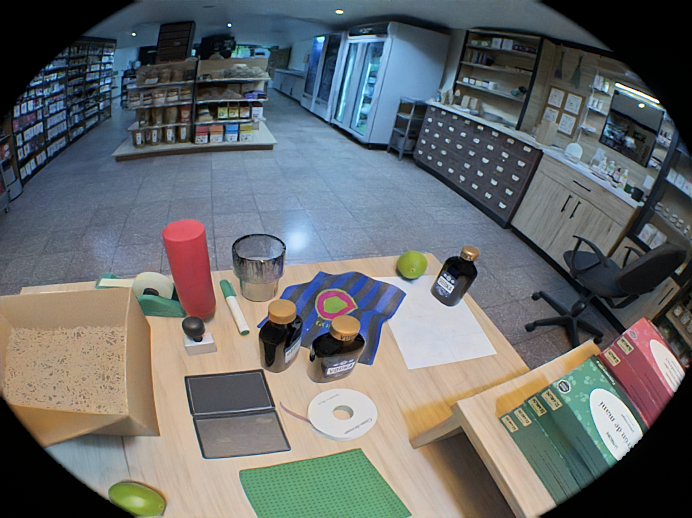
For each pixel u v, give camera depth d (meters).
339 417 0.391
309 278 0.624
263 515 0.235
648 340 0.211
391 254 2.060
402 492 0.291
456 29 2.807
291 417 0.382
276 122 4.762
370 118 3.576
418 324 0.557
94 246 1.722
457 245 2.265
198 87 3.139
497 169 2.494
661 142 1.198
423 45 2.913
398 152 4.036
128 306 0.367
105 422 0.184
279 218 2.249
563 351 1.488
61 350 0.359
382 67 3.075
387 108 3.520
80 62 2.811
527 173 2.209
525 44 2.042
